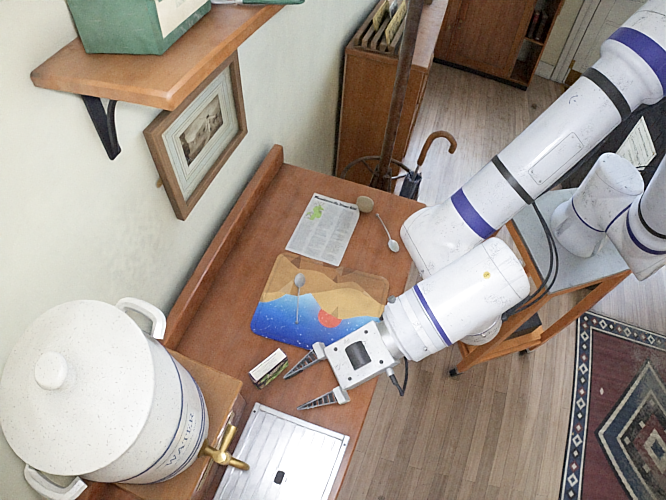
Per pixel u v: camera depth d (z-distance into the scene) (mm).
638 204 728
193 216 862
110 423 334
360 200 1068
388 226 1075
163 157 648
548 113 533
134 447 358
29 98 364
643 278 804
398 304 522
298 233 1051
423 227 672
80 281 552
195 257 931
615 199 851
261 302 930
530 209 1133
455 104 2882
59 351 363
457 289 489
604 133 495
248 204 1030
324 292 951
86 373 352
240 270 981
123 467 359
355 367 532
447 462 1473
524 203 584
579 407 1580
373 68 1604
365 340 549
